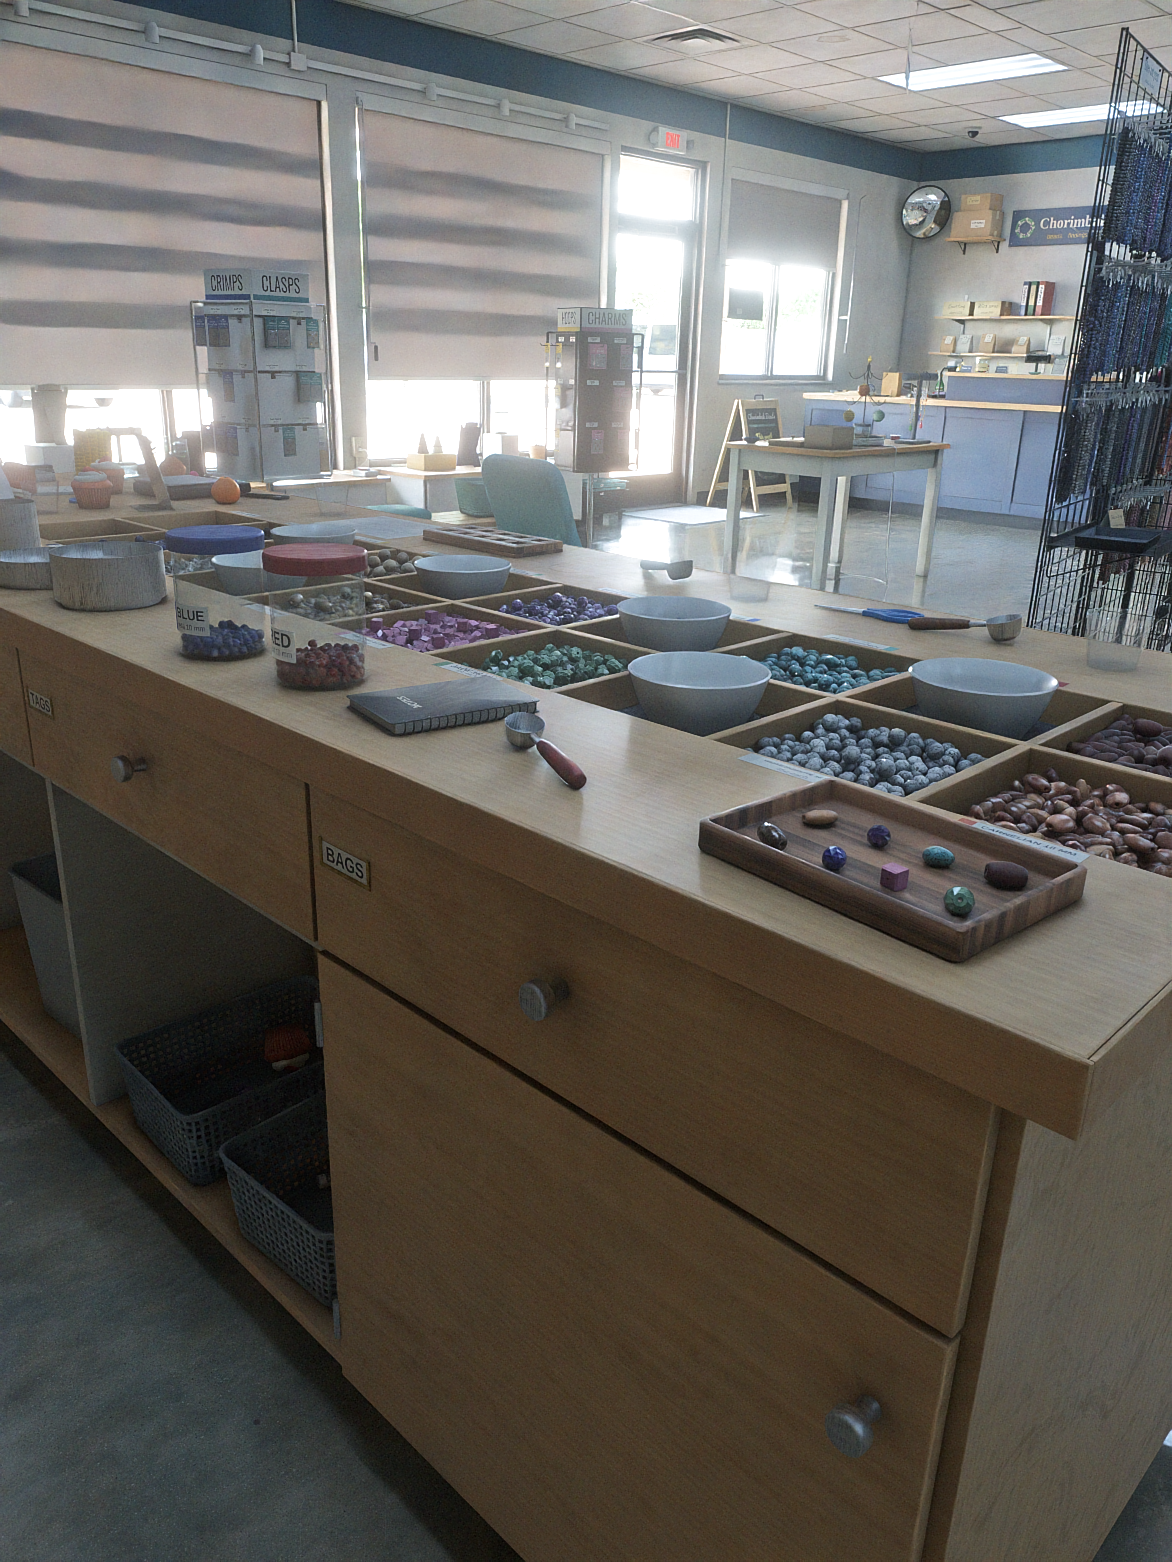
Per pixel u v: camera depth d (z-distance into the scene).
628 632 1.382
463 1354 1.111
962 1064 0.601
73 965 1.695
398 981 1.043
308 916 1.133
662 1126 0.836
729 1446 0.862
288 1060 1.822
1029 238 10.574
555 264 8.364
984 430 9.091
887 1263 0.717
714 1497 0.888
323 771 0.978
